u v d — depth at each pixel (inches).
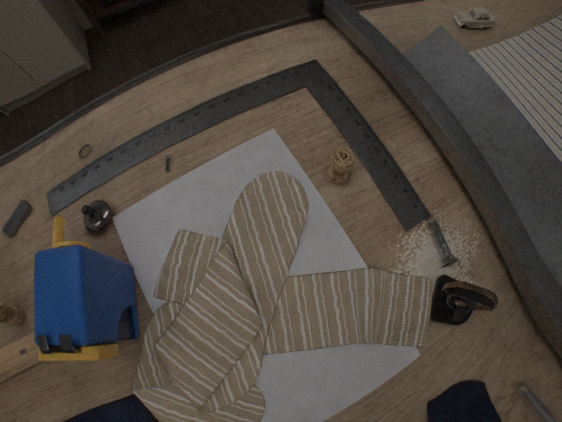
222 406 10.16
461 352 10.80
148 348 10.88
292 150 13.48
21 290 11.46
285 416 10.20
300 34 15.83
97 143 13.72
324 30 15.99
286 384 10.61
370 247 12.21
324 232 12.36
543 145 10.36
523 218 11.08
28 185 13.10
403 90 13.46
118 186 13.01
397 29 16.31
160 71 15.00
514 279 11.08
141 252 12.09
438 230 11.92
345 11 14.63
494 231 11.52
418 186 13.02
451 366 10.64
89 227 12.02
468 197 12.89
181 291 11.47
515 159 11.14
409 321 11.18
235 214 12.47
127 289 10.92
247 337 10.81
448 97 12.77
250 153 13.40
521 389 9.95
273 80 14.60
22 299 11.33
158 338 11.00
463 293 9.40
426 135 13.84
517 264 10.64
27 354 10.36
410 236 12.34
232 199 12.77
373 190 12.94
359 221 12.53
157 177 13.12
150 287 11.67
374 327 10.61
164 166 13.27
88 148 13.65
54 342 7.27
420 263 12.00
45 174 13.27
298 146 13.54
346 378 10.65
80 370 10.51
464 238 12.30
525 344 10.75
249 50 15.39
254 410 10.19
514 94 14.78
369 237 12.34
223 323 10.97
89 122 14.15
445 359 10.75
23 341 10.51
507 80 15.12
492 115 11.58
